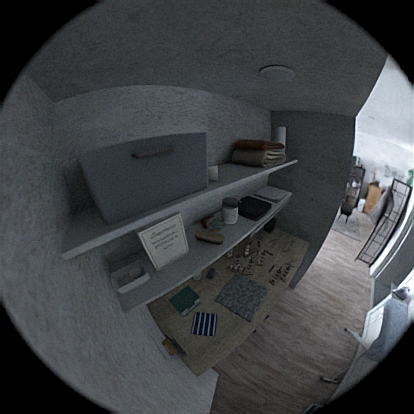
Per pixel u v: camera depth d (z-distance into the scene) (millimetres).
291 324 1038
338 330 671
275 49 180
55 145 232
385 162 1786
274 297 754
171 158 331
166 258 539
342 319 775
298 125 899
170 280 487
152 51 182
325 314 973
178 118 551
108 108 336
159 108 474
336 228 2443
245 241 1326
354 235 2068
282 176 1223
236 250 1227
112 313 259
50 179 200
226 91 592
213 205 915
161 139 293
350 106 365
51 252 138
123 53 147
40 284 66
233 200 785
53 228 176
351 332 506
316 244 1119
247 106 816
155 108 462
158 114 483
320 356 487
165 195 359
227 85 504
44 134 150
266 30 111
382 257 919
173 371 234
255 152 710
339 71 154
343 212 2511
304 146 940
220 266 1073
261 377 513
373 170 2211
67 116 232
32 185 113
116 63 176
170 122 534
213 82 465
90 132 327
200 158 391
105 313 223
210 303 776
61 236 204
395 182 700
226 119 739
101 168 224
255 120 926
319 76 244
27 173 93
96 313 183
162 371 189
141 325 398
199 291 867
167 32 121
